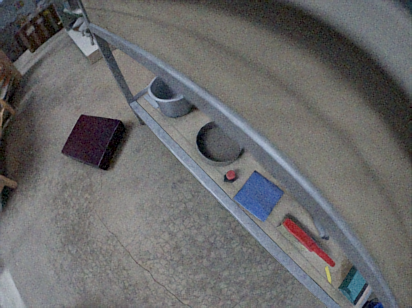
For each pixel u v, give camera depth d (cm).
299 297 59.0
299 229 48.2
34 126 99.9
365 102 6.0
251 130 16.7
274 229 54.3
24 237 66.5
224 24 9.7
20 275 54.2
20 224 69.5
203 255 69.4
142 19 15.9
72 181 81.8
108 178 82.4
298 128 11.8
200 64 15.7
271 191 58.4
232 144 65.1
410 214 5.3
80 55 133.8
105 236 71.6
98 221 74.2
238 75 13.0
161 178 82.2
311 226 53.8
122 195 79.2
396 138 5.1
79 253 67.4
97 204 77.4
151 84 61.6
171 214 76.1
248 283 64.0
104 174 83.2
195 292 63.0
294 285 61.8
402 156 5.1
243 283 64.1
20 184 80.6
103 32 28.3
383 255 9.1
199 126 68.9
